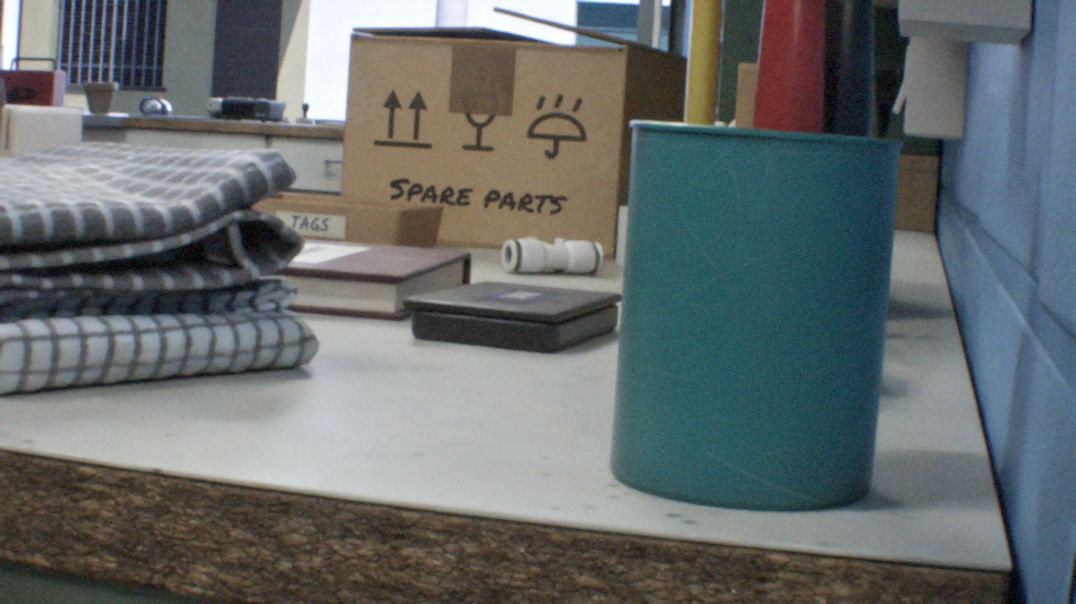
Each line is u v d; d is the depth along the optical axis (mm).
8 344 480
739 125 856
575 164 1149
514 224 1166
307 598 405
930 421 553
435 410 521
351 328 702
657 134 414
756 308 401
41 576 435
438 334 676
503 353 657
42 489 421
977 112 909
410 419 503
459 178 1175
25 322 490
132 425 462
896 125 1815
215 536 410
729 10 1850
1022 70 534
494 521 392
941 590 366
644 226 419
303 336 579
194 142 4716
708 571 380
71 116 3514
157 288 529
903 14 496
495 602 393
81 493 418
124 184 575
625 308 430
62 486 420
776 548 376
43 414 468
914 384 637
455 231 1179
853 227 404
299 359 581
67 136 3505
